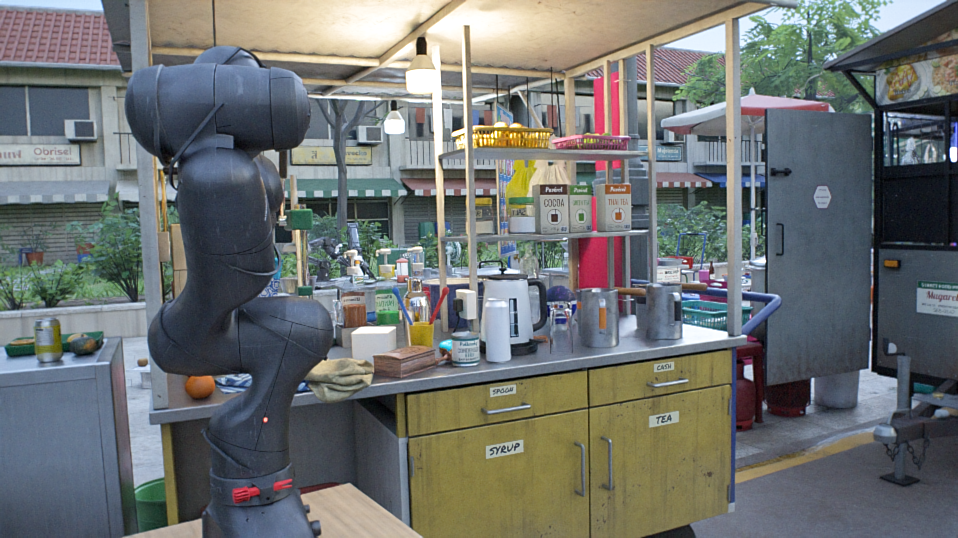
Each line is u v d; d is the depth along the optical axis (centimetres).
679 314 207.7
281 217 217.7
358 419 208.5
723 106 740.6
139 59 141.4
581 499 194.0
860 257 386.8
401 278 530.5
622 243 268.2
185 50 232.6
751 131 791.0
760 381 397.1
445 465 175.7
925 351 364.8
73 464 178.2
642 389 200.8
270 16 207.7
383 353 176.0
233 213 80.4
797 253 368.4
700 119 742.0
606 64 261.8
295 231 215.0
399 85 321.3
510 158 241.6
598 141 241.5
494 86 346.6
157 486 262.3
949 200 349.7
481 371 177.5
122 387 213.0
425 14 210.4
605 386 195.1
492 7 203.7
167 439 149.0
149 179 143.6
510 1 199.9
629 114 397.3
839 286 381.9
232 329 93.8
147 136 79.8
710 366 211.3
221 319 89.8
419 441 172.3
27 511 174.0
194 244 82.6
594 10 210.4
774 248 362.1
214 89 81.0
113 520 182.8
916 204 367.6
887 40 345.4
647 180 397.7
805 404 410.0
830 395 424.1
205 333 90.5
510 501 184.3
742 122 860.1
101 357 187.2
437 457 174.6
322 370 171.9
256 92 81.5
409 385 169.4
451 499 177.0
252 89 81.5
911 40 348.6
